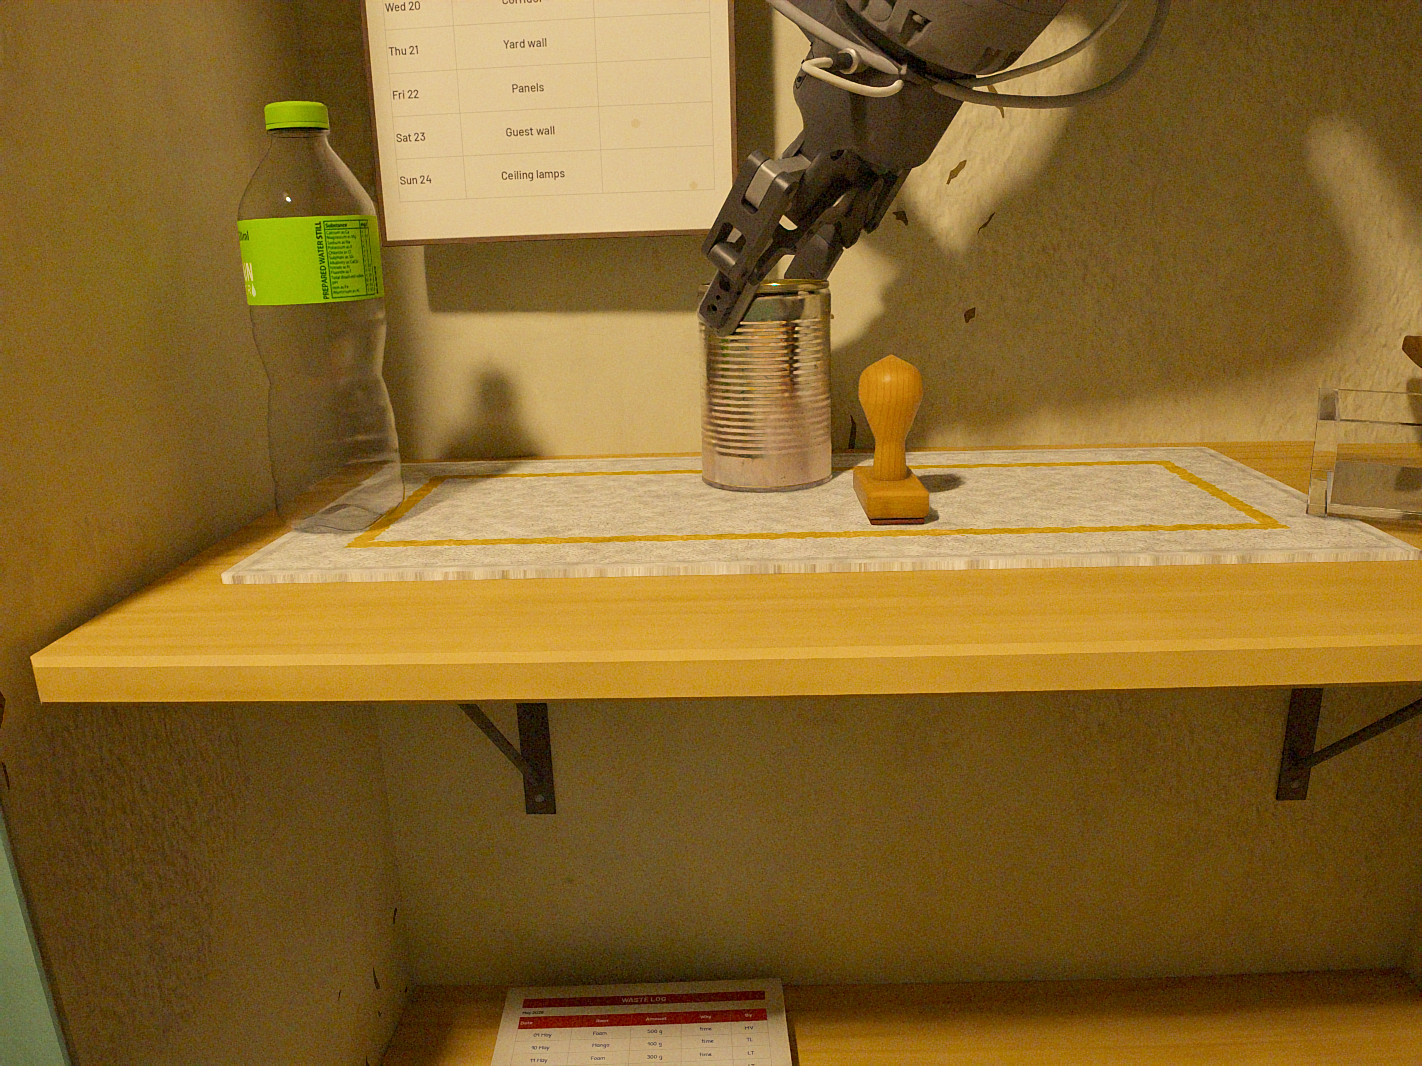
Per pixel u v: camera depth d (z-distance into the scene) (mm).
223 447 558
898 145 483
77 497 431
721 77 595
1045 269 680
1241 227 668
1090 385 700
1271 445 691
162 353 498
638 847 806
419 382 711
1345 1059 730
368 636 399
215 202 550
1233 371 694
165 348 501
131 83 470
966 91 466
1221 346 690
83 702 389
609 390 710
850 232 580
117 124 459
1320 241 669
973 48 438
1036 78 647
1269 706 760
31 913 395
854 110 473
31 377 402
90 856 432
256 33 596
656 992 801
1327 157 654
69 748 421
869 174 532
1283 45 637
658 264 686
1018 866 803
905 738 775
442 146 615
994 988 824
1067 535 487
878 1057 758
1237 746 770
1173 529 492
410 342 704
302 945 639
